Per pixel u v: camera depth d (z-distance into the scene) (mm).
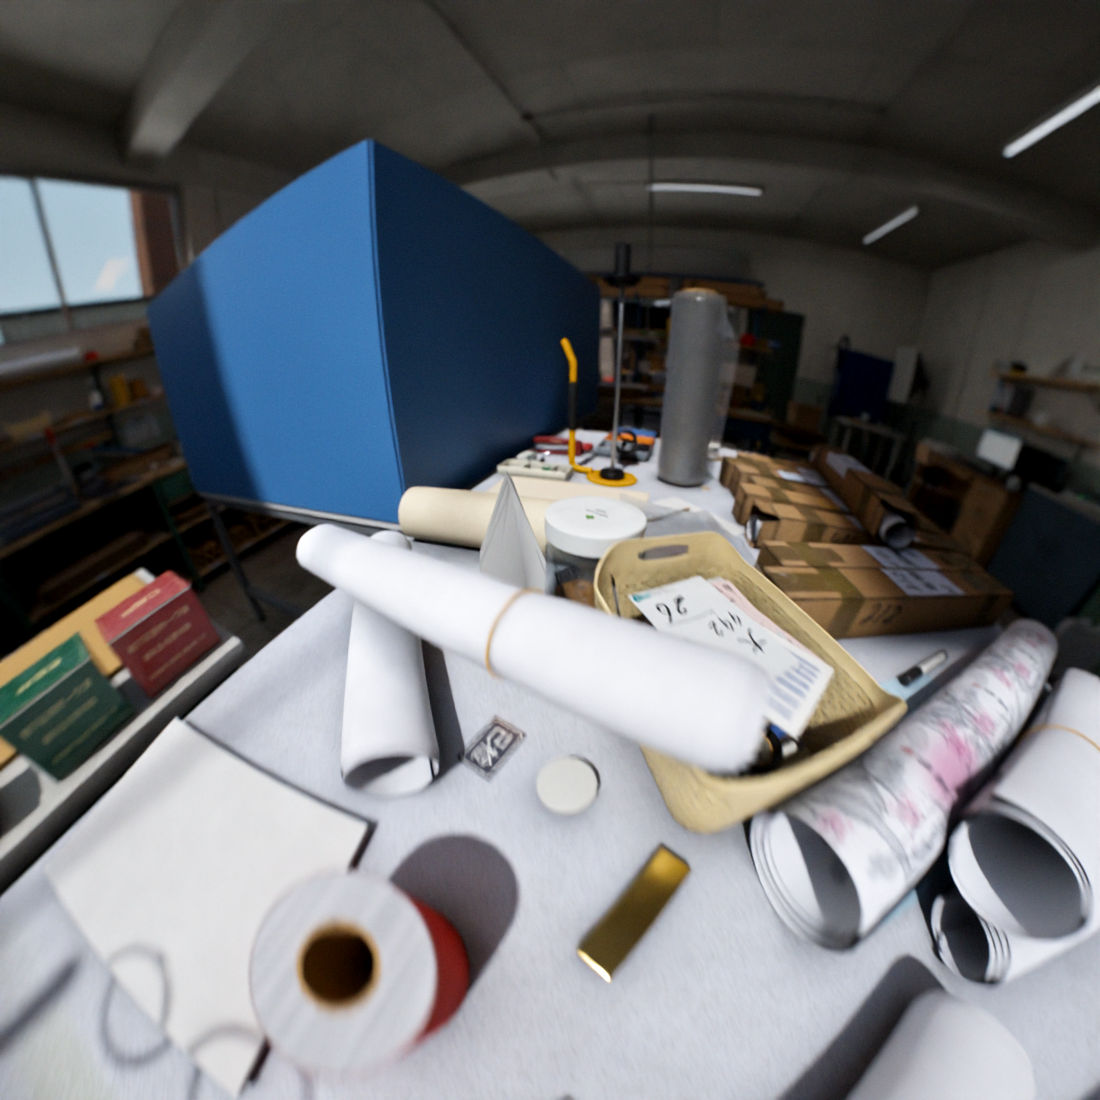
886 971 117
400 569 312
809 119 1132
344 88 1061
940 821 140
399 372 636
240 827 215
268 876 187
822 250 3045
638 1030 126
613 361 7263
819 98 941
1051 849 102
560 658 211
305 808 242
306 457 801
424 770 285
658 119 1518
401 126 1551
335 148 1633
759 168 1646
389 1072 101
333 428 720
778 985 133
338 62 864
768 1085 85
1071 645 670
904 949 124
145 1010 88
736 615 331
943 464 2211
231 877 178
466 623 253
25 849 128
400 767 295
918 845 133
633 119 1557
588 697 198
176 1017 88
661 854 219
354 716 270
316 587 1850
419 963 111
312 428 743
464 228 661
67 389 1075
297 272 537
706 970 153
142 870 158
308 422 738
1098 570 834
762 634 306
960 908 124
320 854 211
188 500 2054
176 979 106
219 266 578
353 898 133
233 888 172
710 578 422
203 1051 79
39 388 928
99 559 1165
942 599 370
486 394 964
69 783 187
